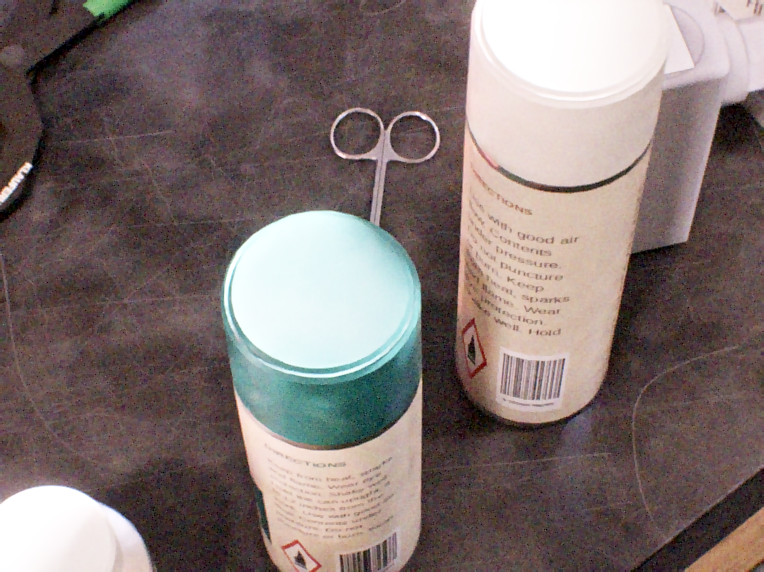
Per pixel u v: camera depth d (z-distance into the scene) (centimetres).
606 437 77.1
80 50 87.5
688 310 80.0
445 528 75.2
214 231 82.4
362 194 83.2
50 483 76.5
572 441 77.0
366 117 85.3
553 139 58.8
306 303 58.1
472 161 63.5
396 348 57.6
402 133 84.8
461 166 83.9
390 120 85.2
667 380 78.4
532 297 67.8
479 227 66.1
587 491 75.9
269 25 88.0
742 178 83.3
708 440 77.0
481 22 58.5
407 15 88.2
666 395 78.0
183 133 85.0
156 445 77.3
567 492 75.9
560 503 75.7
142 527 75.5
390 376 58.5
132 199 83.3
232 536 75.2
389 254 58.9
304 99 85.9
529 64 57.6
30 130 84.1
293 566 72.1
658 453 76.7
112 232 82.5
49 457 77.1
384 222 82.5
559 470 76.4
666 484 76.0
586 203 62.1
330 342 57.4
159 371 79.0
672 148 74.2
